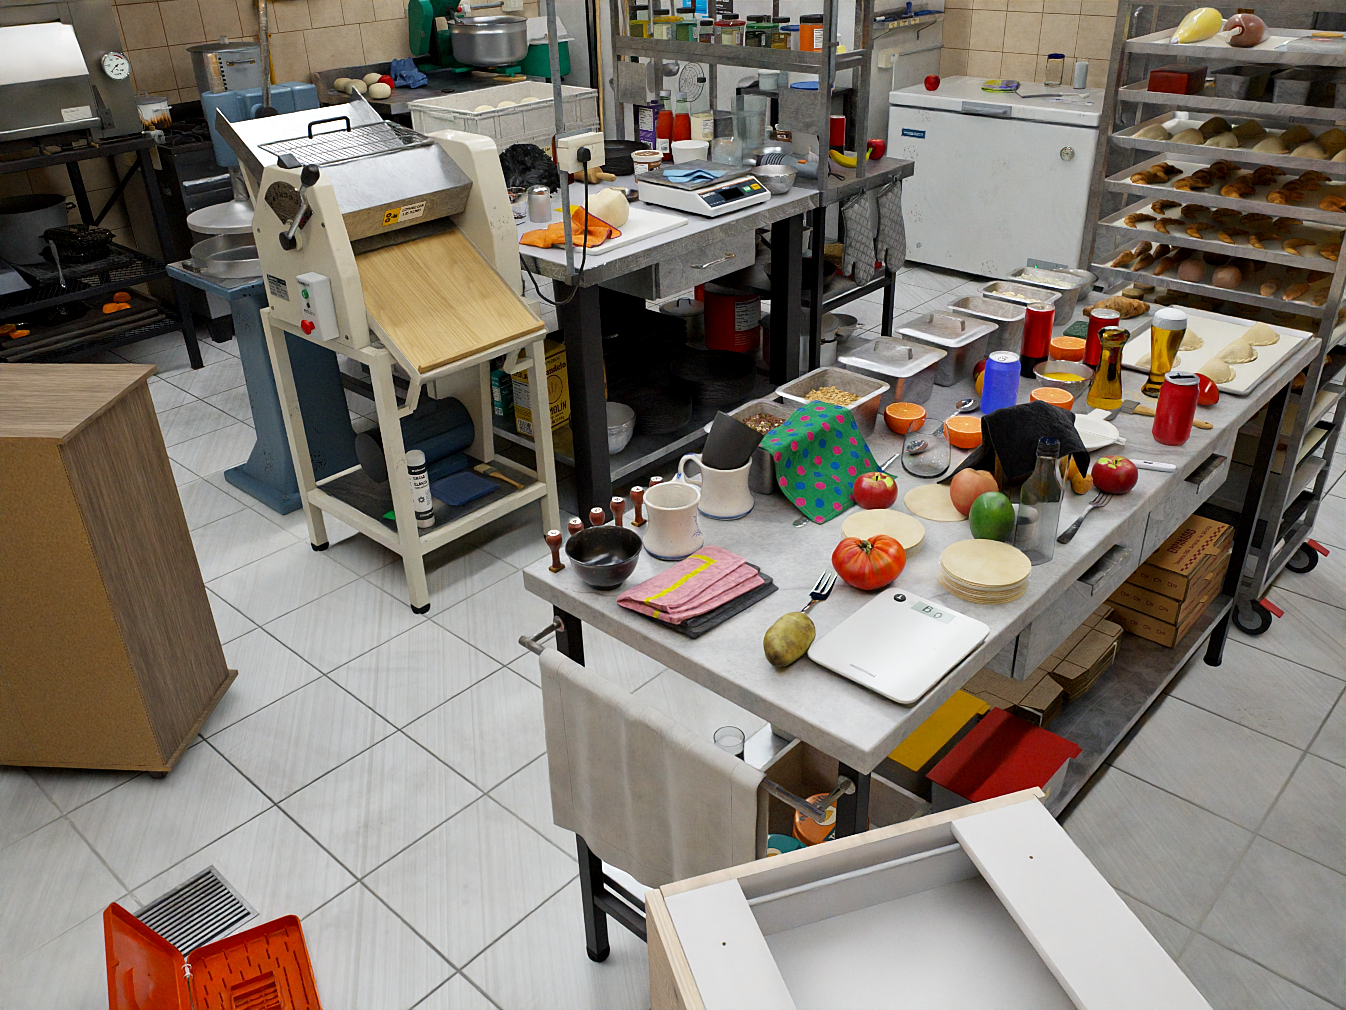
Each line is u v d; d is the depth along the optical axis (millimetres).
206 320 5220
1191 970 2120
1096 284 5231
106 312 4767
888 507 1865
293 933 2250
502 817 2519
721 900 1269
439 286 3027
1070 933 1216
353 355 2920
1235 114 4559
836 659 1495
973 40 5937
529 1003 2097
